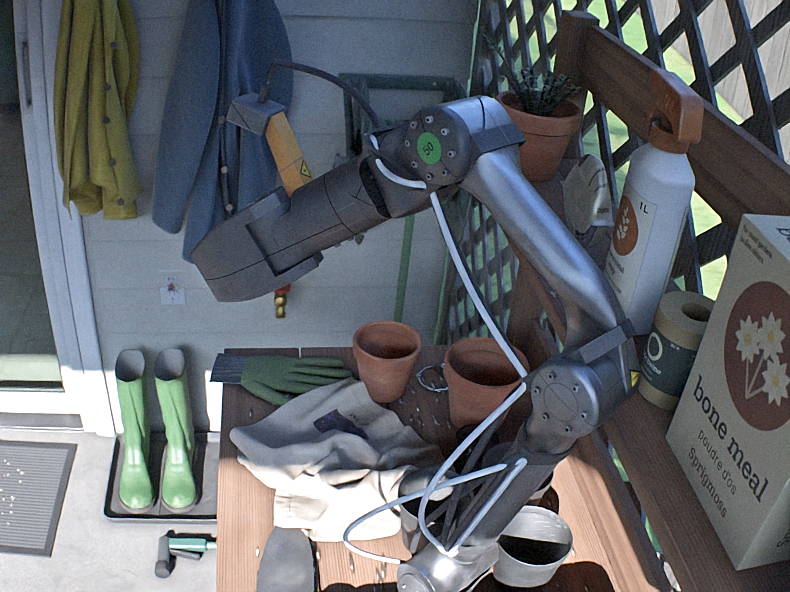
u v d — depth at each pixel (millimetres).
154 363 2212
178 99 1672
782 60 4231
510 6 1581
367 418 1215
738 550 505
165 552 1939
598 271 585
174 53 1733
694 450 579
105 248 1990
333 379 1274
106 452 2269
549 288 820
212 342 2203
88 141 1662
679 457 603
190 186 1761
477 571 840
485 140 599
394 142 660
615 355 597
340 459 1094
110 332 2138
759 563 507
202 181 1760
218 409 2336
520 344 1329
